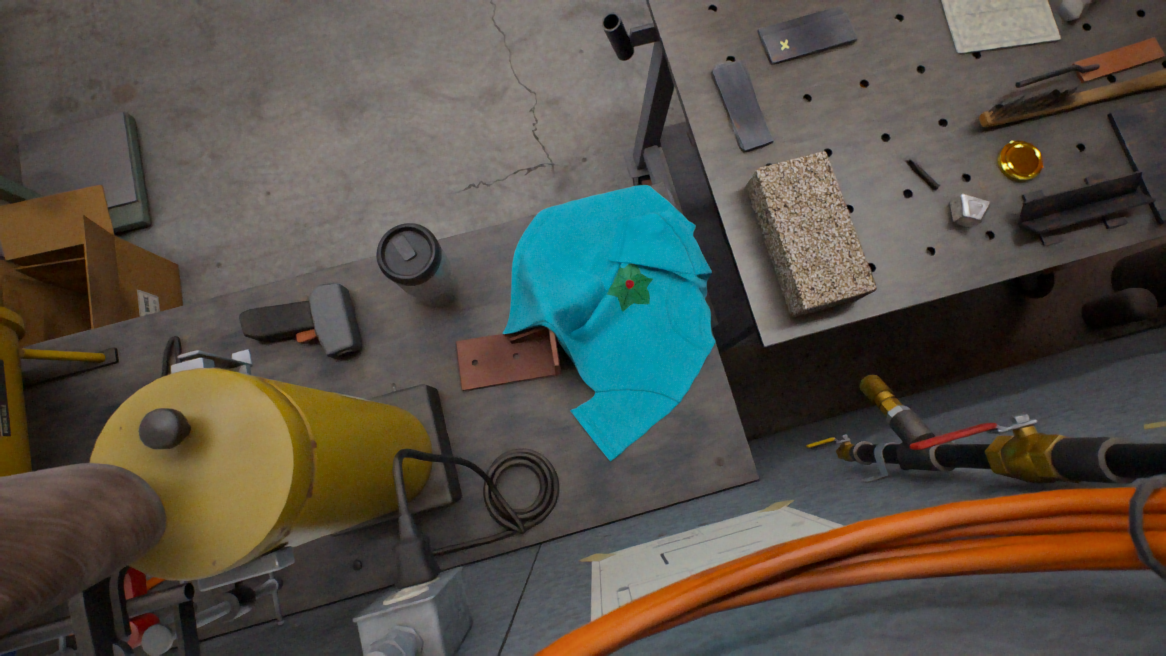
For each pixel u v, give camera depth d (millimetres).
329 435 498
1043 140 1002
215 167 1949
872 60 1028
